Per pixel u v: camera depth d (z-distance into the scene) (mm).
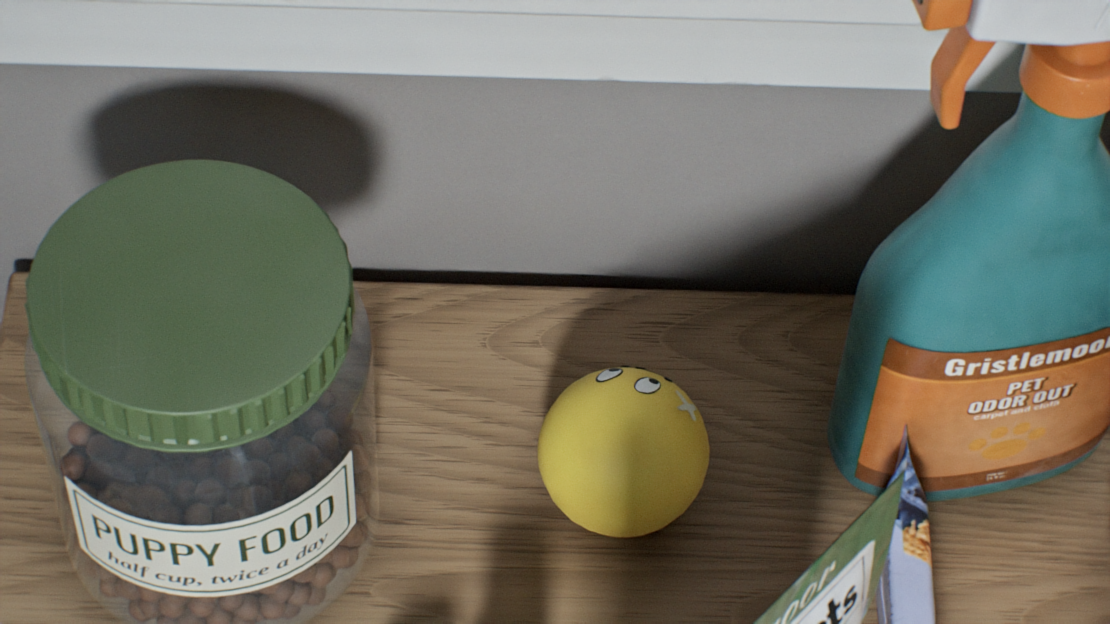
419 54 920
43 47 920
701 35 910
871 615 948
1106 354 914
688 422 934
